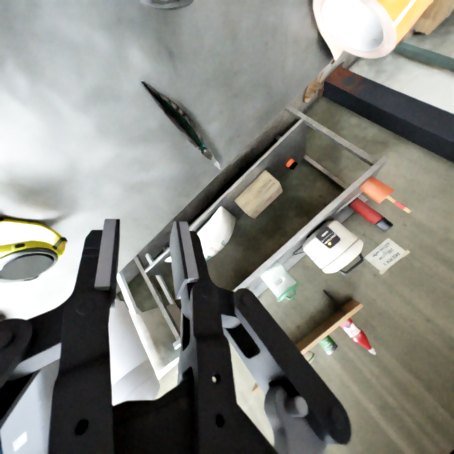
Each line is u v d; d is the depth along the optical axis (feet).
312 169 5.310
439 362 3.689
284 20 0.742
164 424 0.186
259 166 4.223
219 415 0.194
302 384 0.245
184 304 0.308
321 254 3.638
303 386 0.244
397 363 3.868
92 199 0.773
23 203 0.637
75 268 0.988
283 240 5.146
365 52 0.808
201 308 0.267
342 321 3.778
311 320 4.509
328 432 0.223
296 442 0.227
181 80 0.663
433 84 4.786
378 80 5.253
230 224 4.827
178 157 0.890
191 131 0.794
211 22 0.601
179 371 0.277
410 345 3.863
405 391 3.752
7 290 0.839
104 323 0.220
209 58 0.668
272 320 0.290
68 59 0.477
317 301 4.555
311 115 5.684
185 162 0.938
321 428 0.228
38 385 4.197
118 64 0.536
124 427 0.178
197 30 0.592
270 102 1.003
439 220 4.145
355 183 3.312
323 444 0.234
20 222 0.663
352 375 4.050
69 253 0.896
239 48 0.708
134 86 0.593
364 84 4.866
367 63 5.466
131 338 1.388
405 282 4.095
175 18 0.543
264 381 0.283
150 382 1.270
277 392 0.252
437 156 4.417
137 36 0.521
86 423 0.180
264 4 0.660
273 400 0.249
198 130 0.852
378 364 3.955
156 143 0.772
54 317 0.222
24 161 0.562
